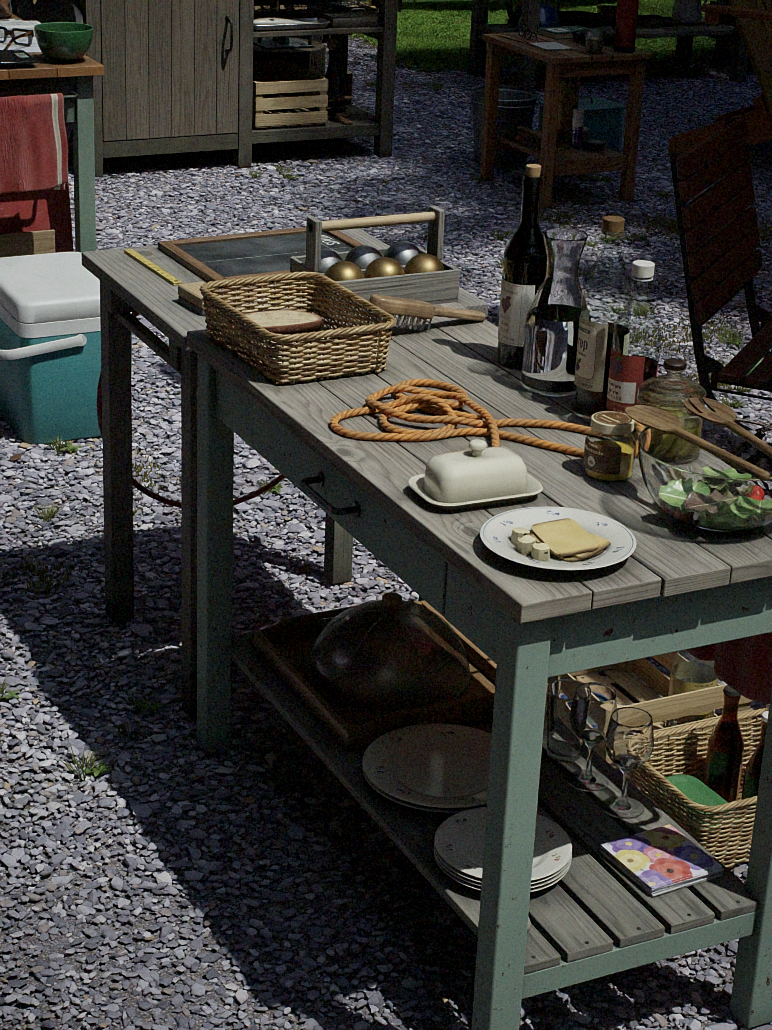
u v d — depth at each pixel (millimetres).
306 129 7595
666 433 2576
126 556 3894
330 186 7302
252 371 3050
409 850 2837
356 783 3000
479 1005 2608
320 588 4150
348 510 2751
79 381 4786
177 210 6916
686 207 3982
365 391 2988
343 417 2864
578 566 2383
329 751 3085
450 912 3083
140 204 6957
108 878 3113
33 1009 2806
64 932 2978
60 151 5060
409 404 2899
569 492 2650
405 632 3418
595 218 7079
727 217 4213
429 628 3233
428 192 7326
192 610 3501
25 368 4724
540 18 9050
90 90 5107
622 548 2441
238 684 3713
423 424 2867
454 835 2812
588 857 2838
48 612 3977
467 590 2497
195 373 3329
